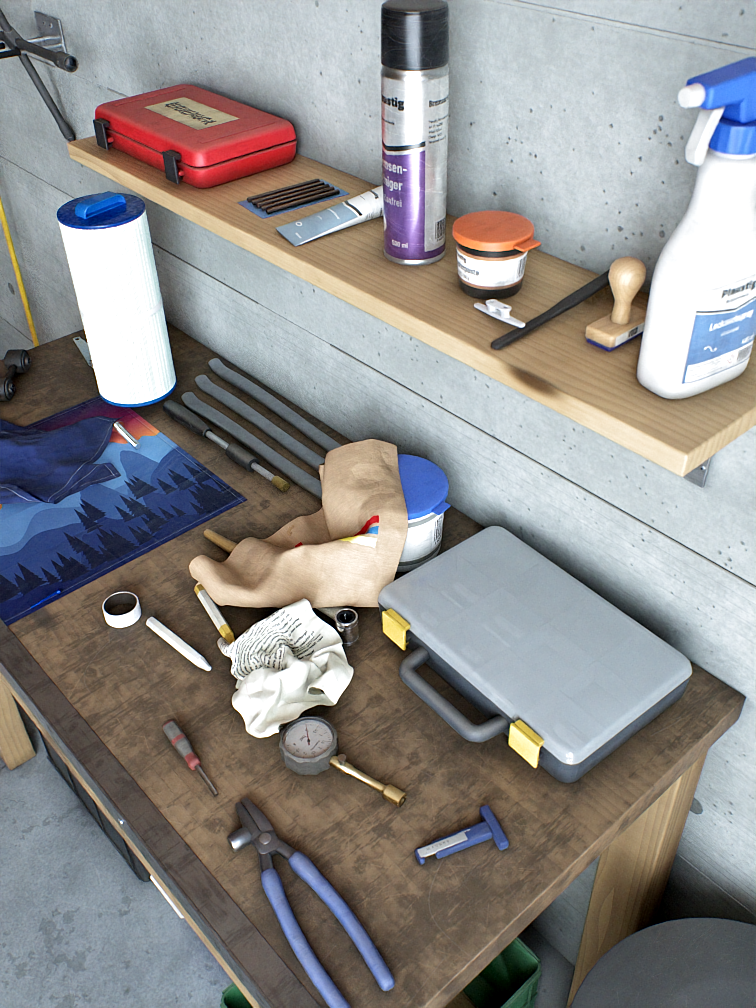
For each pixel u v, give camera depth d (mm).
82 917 1790
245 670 1122
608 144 908
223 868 936
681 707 1078
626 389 813
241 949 873
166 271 1718
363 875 928
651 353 787
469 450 1278
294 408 1562
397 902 906
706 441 753
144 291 1442
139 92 1515
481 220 935
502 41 948
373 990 843
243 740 1054
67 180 1868
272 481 1390
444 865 934
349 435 1491
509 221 931
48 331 2333
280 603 1174
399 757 1033
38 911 1800
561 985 1678
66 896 1822
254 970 858
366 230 1076
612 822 967
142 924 1777
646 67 845
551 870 928
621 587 1169
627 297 846
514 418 1183
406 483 1234
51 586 1247
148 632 1182
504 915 894
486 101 997
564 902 1627
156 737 1059
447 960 863
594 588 1208
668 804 1175
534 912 920
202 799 997
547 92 935
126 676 1128
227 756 1038
